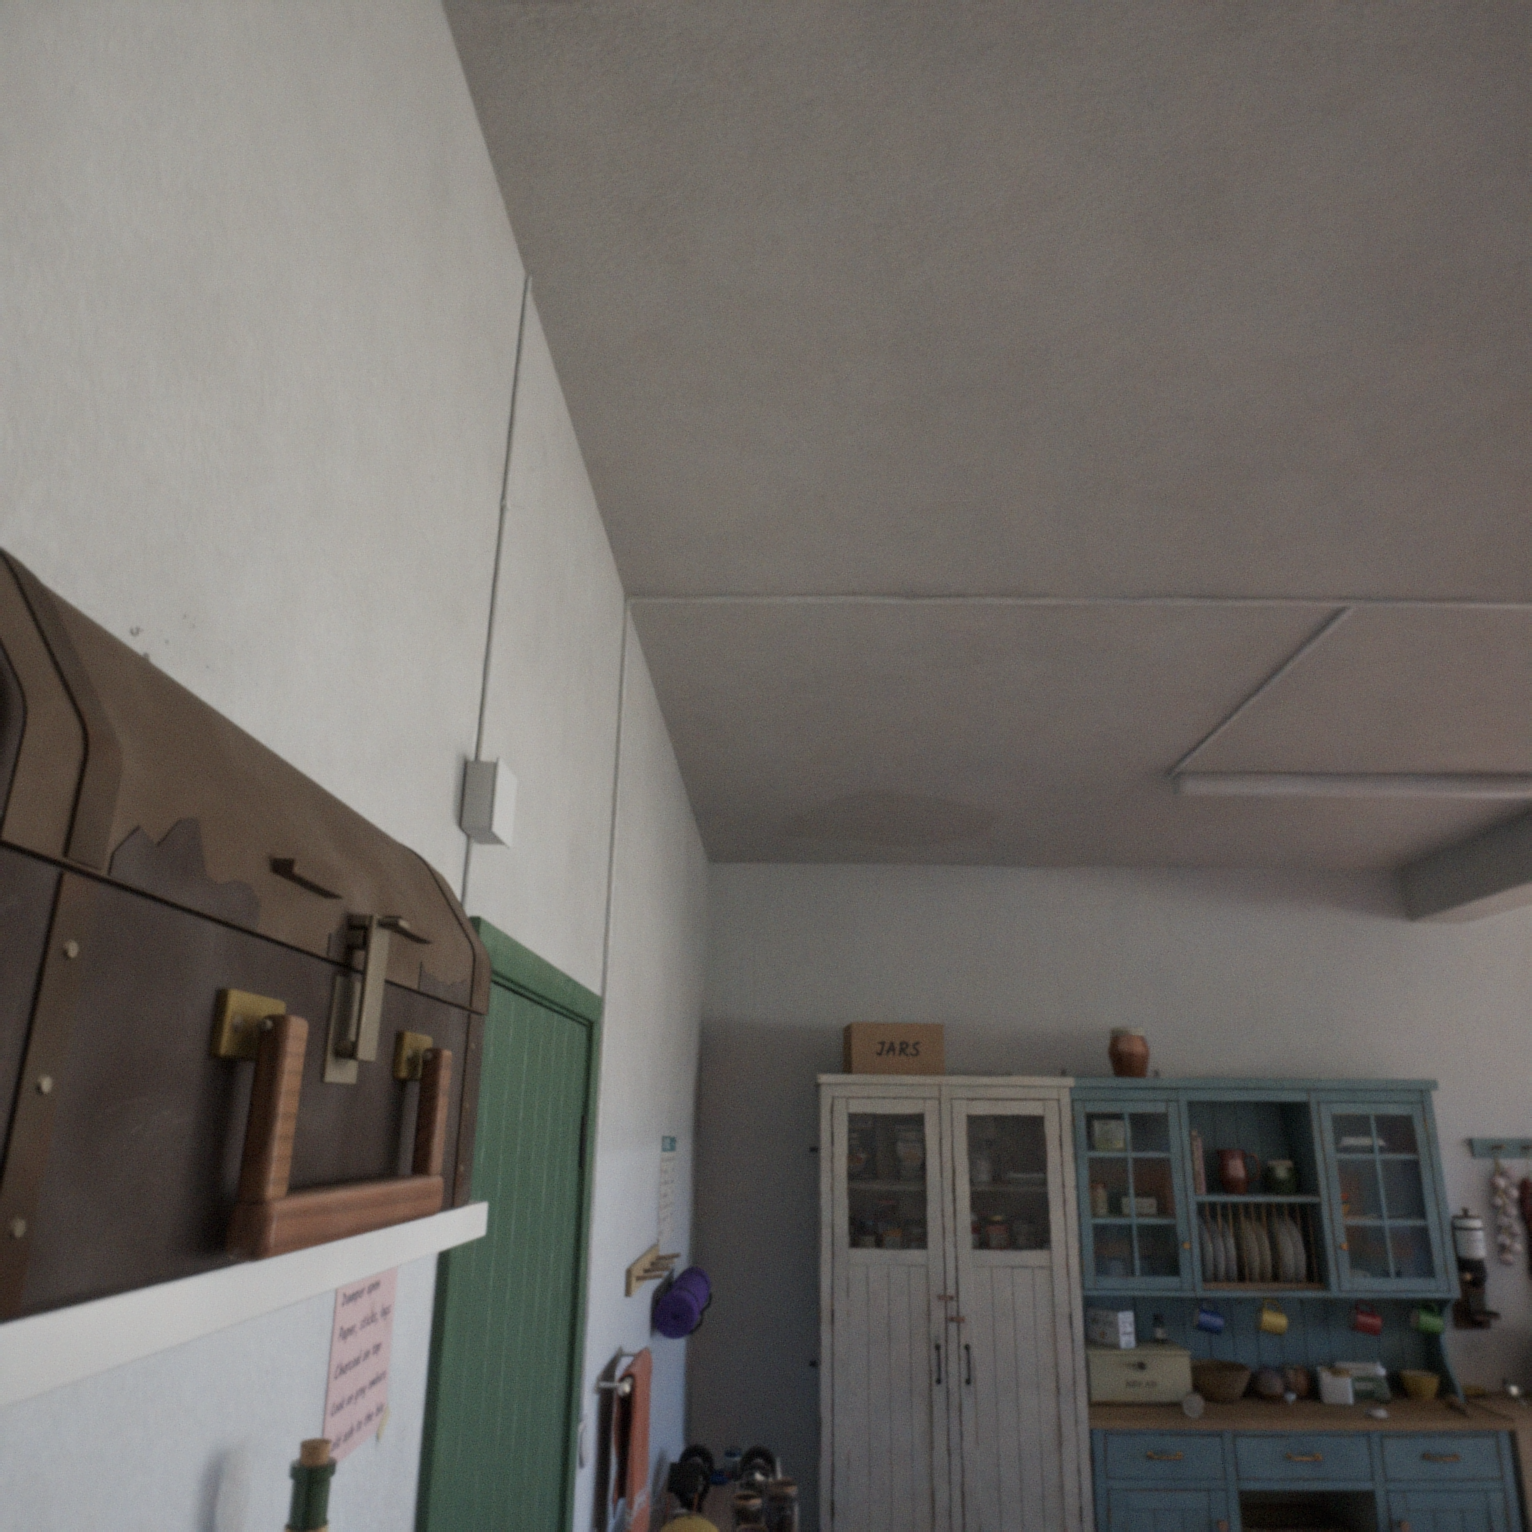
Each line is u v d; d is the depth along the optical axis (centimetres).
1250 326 158.2
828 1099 411.8
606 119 127.0
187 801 30.6
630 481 200.1
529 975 151.7
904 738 331.0
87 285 57.1
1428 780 354.3
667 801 330.3
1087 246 144.4
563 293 154.4
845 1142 407.0
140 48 61.1
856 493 202.8
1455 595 236.5
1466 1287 431.4
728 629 259.8
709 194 137.3
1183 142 128.5
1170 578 231.9
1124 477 196.1
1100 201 137.2
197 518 68.3
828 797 392.1
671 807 341.4
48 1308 24.9
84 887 25.8
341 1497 90.8
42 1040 24.4
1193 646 264.4
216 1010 32.1
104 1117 26.8
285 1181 32.8
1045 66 119.5
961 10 113.5
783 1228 446.6
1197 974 473.5
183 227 66.1
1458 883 442.6
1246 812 402.3
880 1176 449.6
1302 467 191.9
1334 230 140.6
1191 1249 414.4
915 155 131.2
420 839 110.5
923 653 271.2
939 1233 396.7
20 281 52.0
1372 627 252.5
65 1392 55.7
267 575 77.6
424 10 108.3
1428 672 276.7
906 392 174.4
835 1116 409.9
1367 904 480.8
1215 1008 469.0
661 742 314.0
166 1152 29.5
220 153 70.2
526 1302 156.8
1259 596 238.9
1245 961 474.7
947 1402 410.6
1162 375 169.1
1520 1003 466.3
